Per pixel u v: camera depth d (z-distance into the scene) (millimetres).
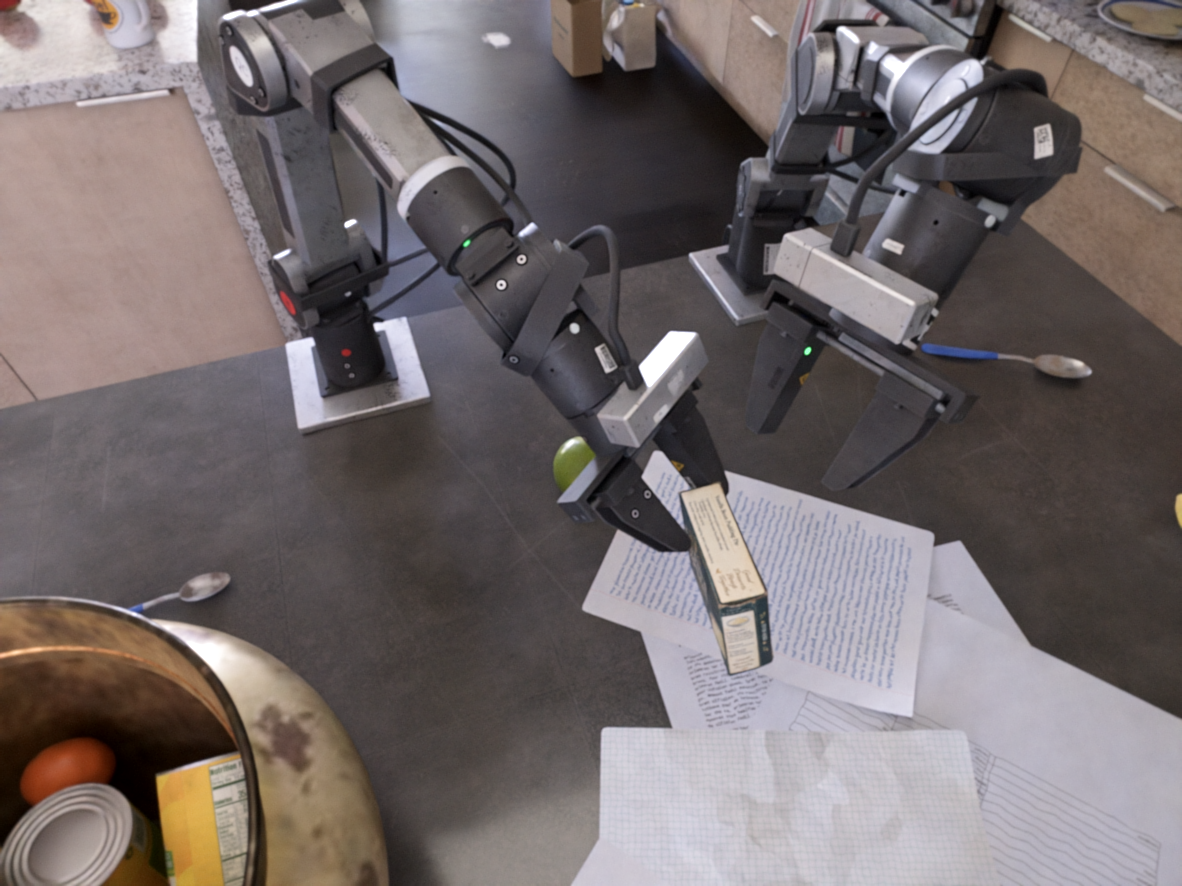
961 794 611
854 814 603
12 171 1511
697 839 592
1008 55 1775
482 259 504
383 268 803
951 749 622
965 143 416
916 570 746
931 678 676
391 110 528
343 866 403
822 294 439
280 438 857
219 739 573
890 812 604
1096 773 624
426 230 514
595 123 3161
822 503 799
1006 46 1775
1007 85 412
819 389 907
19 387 1851
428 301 2422
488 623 711
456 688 671
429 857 585
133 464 832
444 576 743
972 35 1790
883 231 459
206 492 808
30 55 1468
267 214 1901
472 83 3391
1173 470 829
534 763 630
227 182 1633
